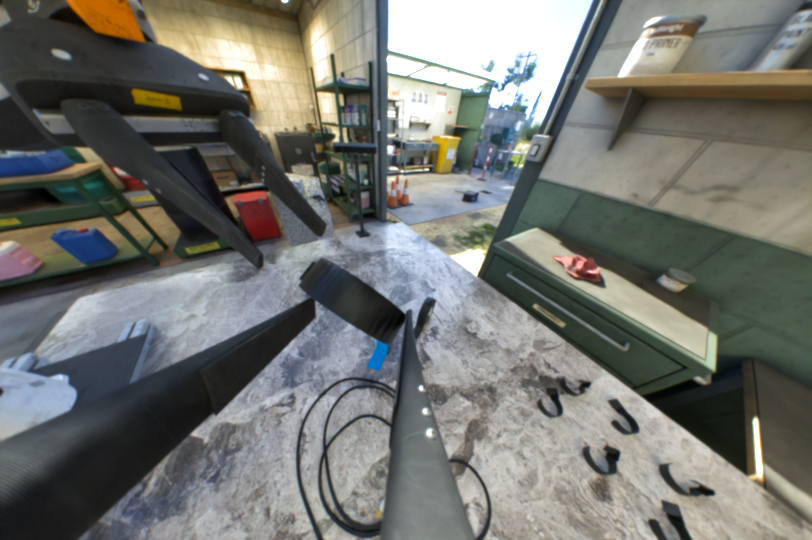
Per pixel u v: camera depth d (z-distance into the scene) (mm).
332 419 378
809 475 356
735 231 540
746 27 428
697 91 458
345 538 267
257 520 273
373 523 279
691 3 472
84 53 92
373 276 727
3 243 1424
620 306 549
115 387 351
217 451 328
